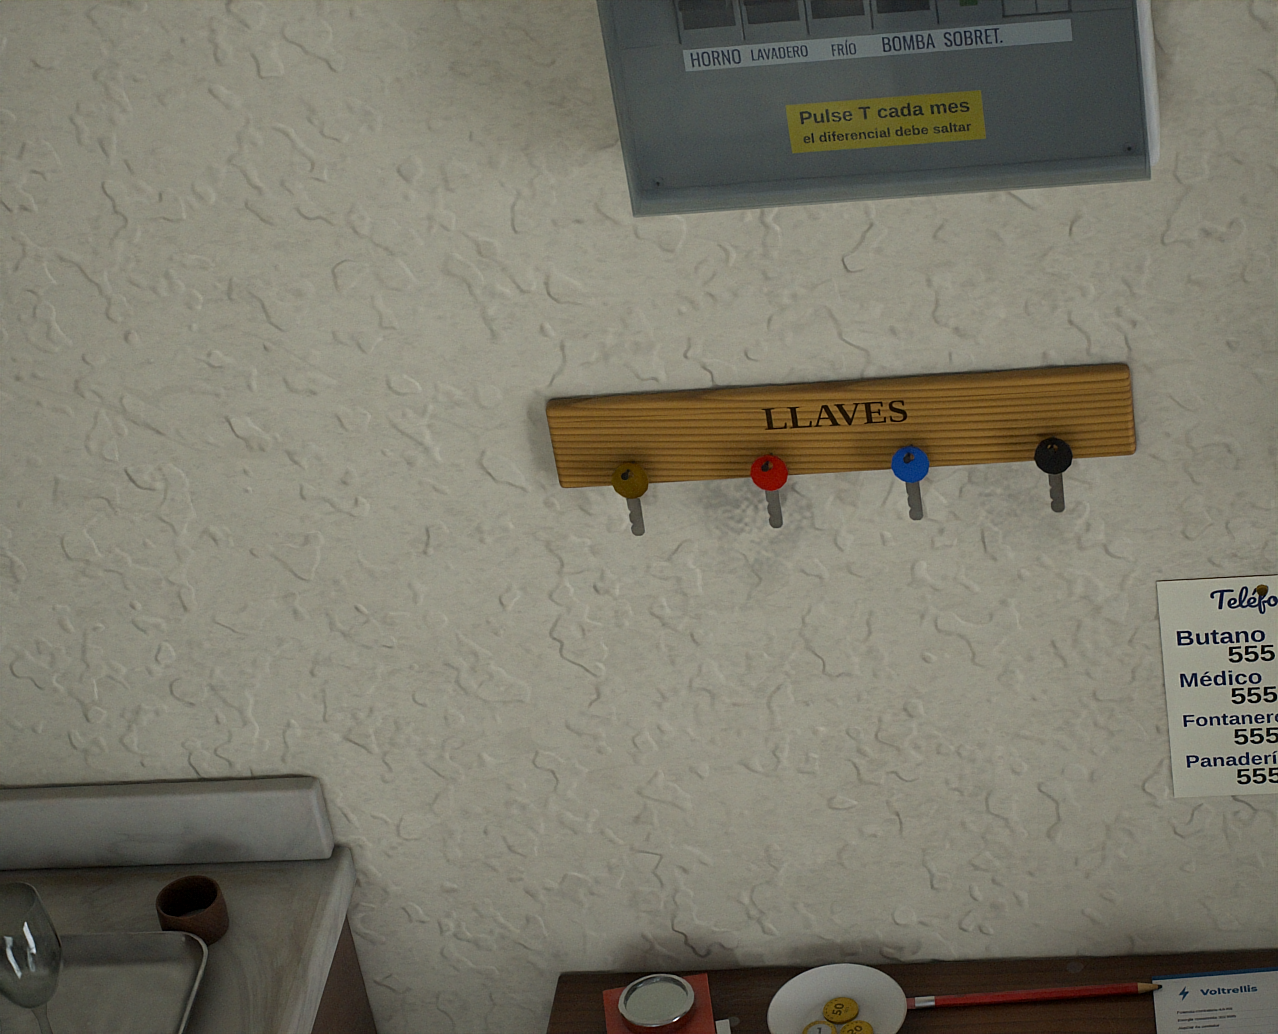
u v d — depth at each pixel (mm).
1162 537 2151
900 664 2230
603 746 2298
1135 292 2059
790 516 2178
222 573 2260
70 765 2367
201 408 2191
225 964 2282
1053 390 2087
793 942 2371
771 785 2298
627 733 2290
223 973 2274
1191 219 2027
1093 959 2336
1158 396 2096
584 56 2020
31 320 2171
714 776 2300
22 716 2349
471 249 2101
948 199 2041
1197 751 2236
